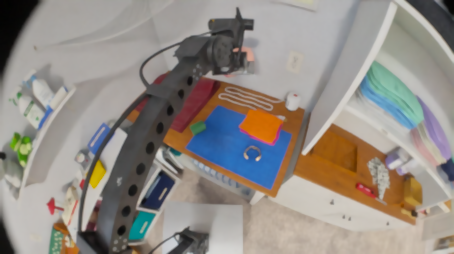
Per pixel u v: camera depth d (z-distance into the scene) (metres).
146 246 0.978
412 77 0.232
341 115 0.633
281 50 0.545
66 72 0.263
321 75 0.547
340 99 0.324
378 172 0.528
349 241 0.990
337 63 0.431
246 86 0.836
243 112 0.722
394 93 0.208
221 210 0.627
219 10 0.465
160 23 0.603
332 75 0.477
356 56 0.245
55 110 0.223
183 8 0.486
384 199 0.472
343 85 0.321
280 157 0.596
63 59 0.207
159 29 0.650
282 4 0.353
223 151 0.610
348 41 0.317
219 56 0.203
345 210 0.646
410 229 0.831
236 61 0.283
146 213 0.943
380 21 0.107
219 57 0.205
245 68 0.365
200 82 0.763
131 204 0.123
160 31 0.664
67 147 0.409
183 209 0.622
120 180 0.113
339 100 0.331
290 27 0.430
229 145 0.625
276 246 1.046
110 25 0.322
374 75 0.236
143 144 0.130
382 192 0.491
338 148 0.617
